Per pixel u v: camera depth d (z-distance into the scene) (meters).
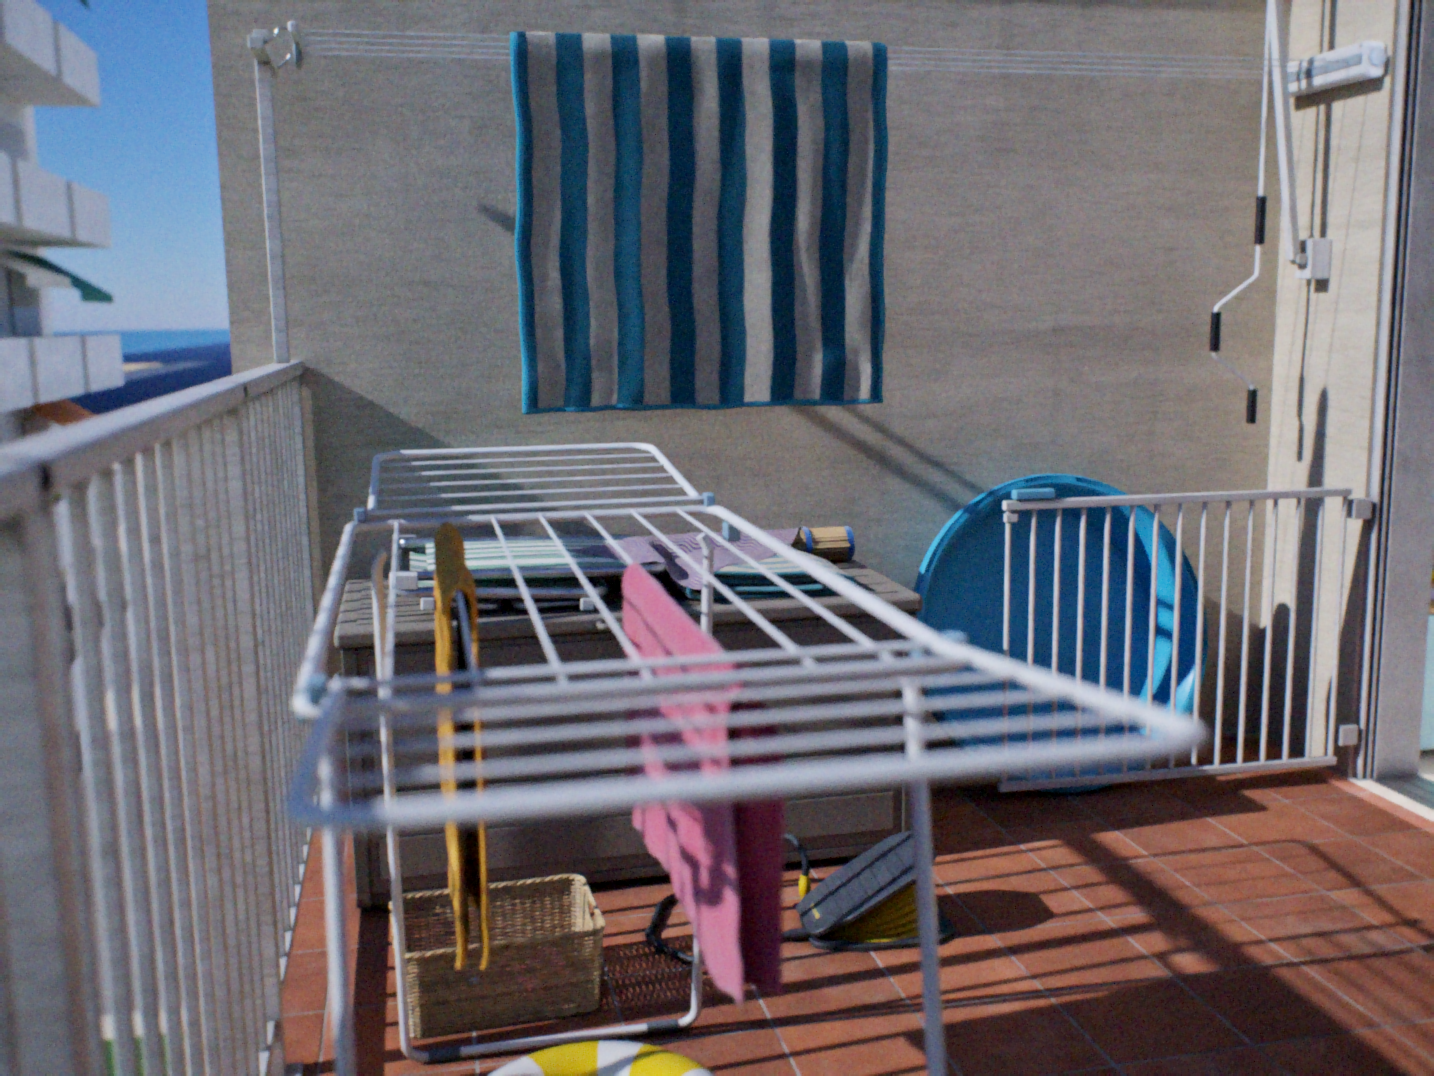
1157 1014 2.371
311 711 1.064
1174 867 2.995
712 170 3.001
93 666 1.139
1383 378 3.359
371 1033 2.345
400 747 0.821
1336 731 3.501
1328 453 3.555
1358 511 3.395
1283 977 2.496
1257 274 3.541
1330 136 3.487
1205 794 3.443
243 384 2.042
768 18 3.319
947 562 3.603
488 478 3.339
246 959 1.957
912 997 2.442
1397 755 3.531
